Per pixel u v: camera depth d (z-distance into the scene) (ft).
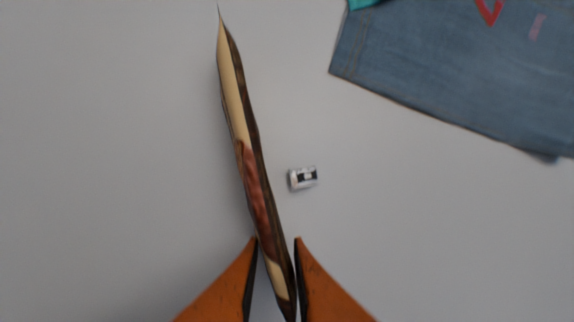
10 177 0.537
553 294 0.760
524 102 0.734
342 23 0.671
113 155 0.573
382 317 0.666
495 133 0.733
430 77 0.685
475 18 0.687
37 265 0.539
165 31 0.601
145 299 0.572
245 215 0.617
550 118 0.724
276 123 0.638
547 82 0.731
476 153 0.732
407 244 0.685
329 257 0.648
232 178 0.615
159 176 0.587
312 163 0.649
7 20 0.547
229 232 0.609
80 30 0.571
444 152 0.715
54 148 0.553
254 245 0.486
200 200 0.600
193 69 0.609
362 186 0.670
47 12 0.561
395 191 0.685
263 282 0.618
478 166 0.732
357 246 0.661
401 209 0.686
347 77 0.663
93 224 0.561
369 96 0.683
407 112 0.700
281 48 0.647
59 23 0.564
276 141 0.636
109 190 0.569
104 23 0.580
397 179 0.687
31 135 0.547
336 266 0.650
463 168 0.723
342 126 0.667
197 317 0.286
